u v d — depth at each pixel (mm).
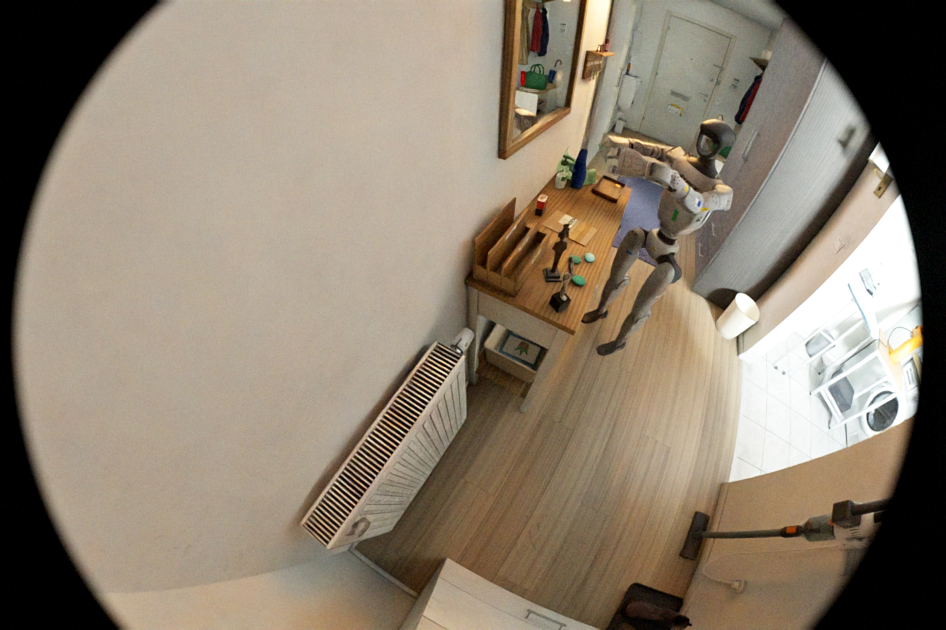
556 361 1637
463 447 1398
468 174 613
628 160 683
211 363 282
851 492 394
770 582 527
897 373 660
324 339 464
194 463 291
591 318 1754
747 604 554
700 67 2368
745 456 1256
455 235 705
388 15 233
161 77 101
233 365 315
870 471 346
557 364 1627
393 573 1073
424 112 397
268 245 296
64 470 108
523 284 857
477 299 941
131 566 182
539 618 750
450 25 315
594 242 968
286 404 439
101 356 149
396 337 685
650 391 1521
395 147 392
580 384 1560
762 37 1419
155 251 176
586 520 1188
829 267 850
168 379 231
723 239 1515
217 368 293
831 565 318
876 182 445
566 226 713
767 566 594
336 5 179
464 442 1411
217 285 256
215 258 240
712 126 621
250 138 209
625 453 1348
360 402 666
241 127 194
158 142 133
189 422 271
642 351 1659
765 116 1042
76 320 118
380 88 304
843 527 298
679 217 918
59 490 98
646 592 954
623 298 1876
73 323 116
